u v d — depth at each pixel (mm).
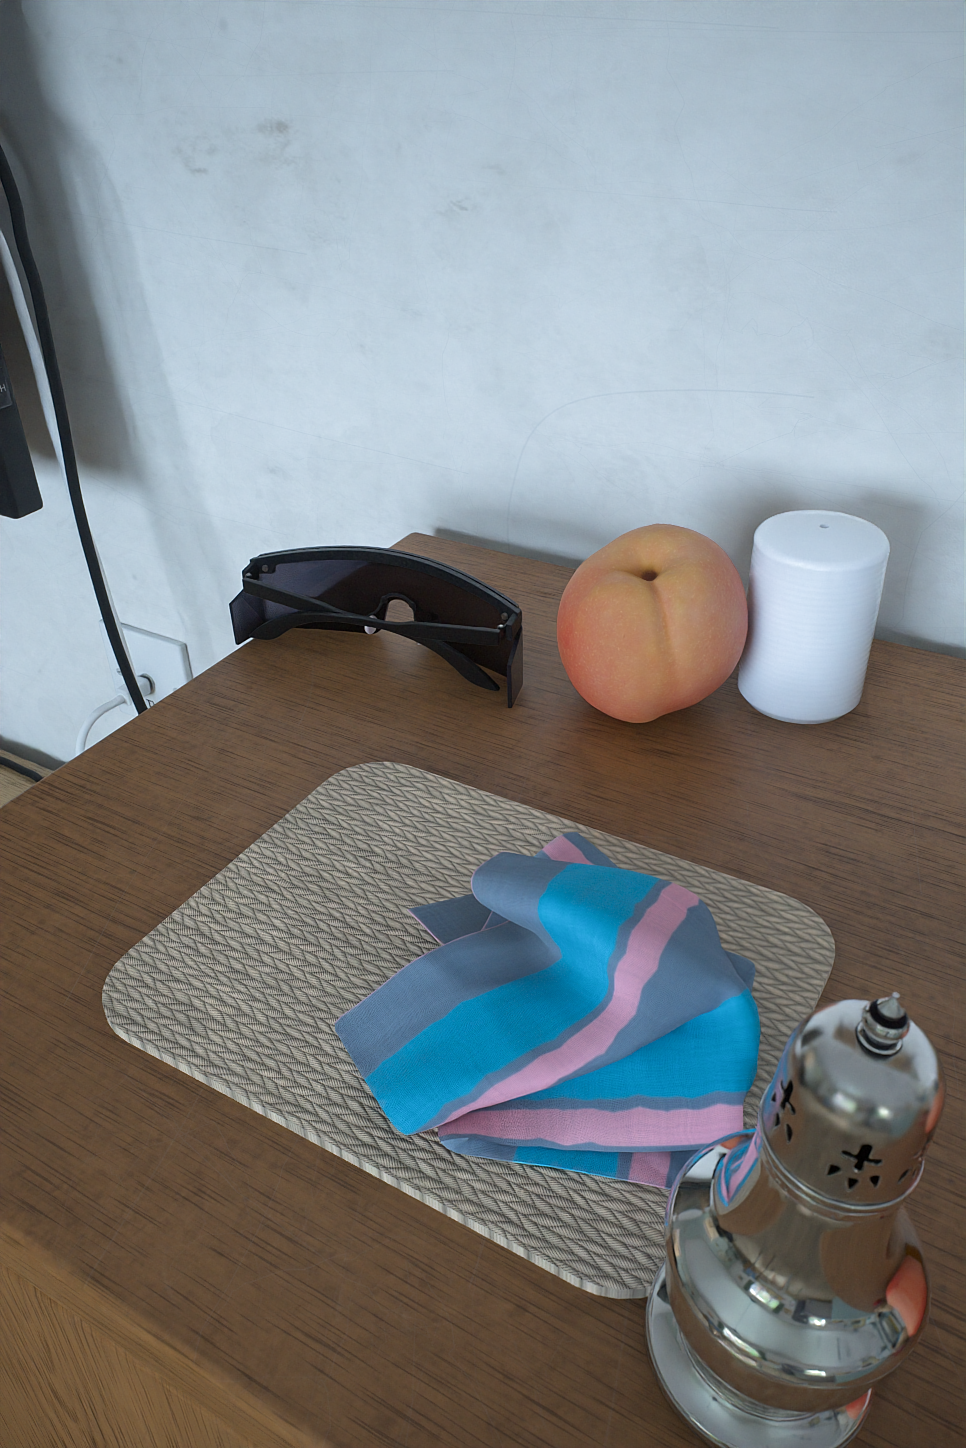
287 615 525
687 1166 250
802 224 483
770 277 500
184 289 679
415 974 345
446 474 646
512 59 512
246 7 567
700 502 572
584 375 570
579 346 564
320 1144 314
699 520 577
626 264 531
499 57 514
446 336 601
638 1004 309
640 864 402
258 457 716
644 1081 308
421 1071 316
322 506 708
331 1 543
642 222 517
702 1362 238
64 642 935
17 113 678
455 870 402
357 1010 344
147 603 851
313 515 716
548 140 521
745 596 460
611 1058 307
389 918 383
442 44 525
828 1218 207
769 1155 210
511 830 420
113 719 955
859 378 502
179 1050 339
